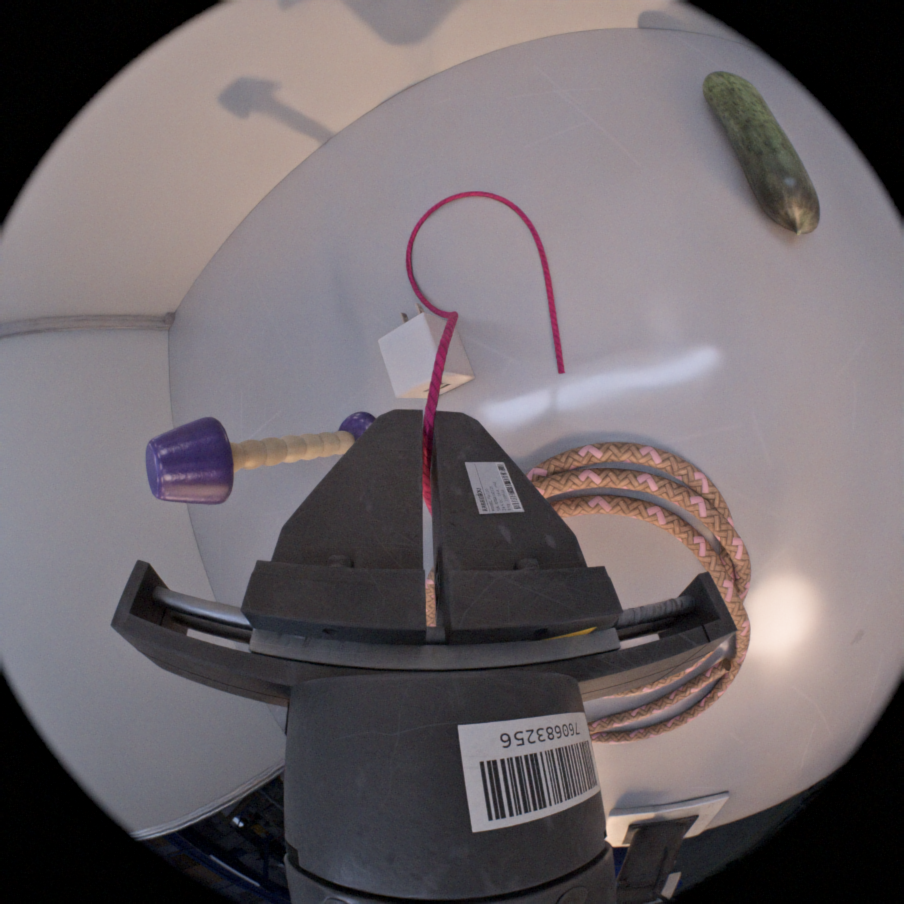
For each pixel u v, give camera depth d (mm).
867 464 98
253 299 331
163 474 118
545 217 185
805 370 122
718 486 159
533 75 158
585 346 188
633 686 68
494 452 109
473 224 207
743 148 86
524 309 201
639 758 185
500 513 88
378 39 131
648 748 182
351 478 93
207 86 106
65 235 137
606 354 183
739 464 152
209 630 63
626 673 55
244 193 294
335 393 279
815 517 125
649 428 176
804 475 129
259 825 3459
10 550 138
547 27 120
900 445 73
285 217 298
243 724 435
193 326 423
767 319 131
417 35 134
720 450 157
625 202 160
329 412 285
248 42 76
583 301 184
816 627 117
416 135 216
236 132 191
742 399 147
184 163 191
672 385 167
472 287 214
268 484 343
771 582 142
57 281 188
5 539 131
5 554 123
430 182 217
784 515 137
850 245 74
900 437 73
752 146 78
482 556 77
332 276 270
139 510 408
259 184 290
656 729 172
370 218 245
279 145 241
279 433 323
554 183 177
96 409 351
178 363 463
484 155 194
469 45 154
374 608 56
